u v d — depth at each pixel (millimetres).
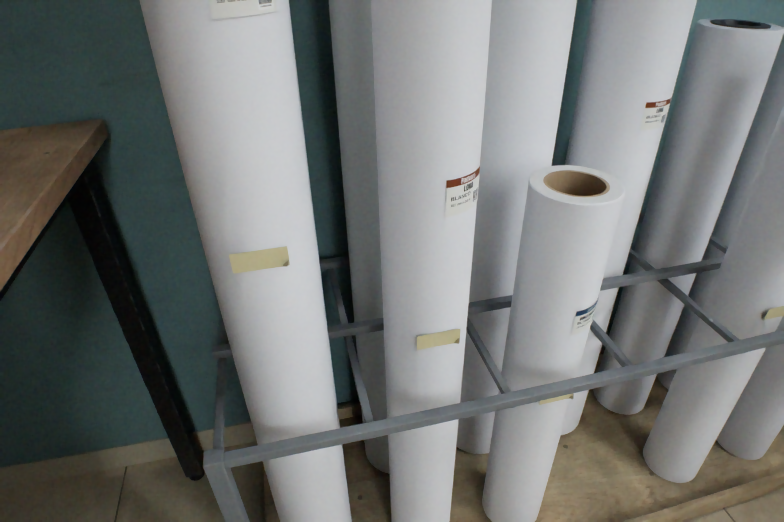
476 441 1145
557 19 659
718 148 860
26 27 699
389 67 482
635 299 1090
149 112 804
